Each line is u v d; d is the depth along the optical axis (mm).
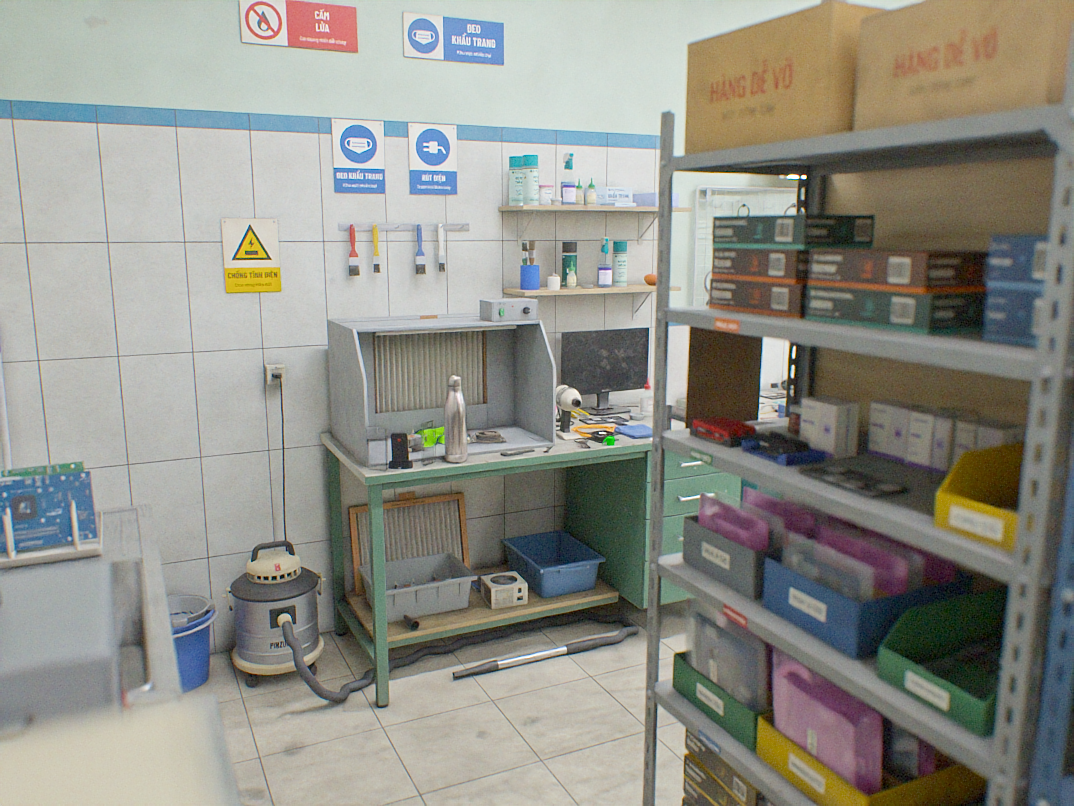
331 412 3413
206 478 3344
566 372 3778
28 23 2856
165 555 3328
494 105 3579
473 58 3501
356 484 3604
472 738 2889
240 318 3297
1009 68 1271
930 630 1632
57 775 352
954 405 1889
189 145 3121
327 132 3316
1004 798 1322
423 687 3214
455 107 3511
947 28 1365
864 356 2106
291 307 3370
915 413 1788
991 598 1689
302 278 3369
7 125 2879
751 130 1764
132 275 3114
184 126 3104
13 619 1168
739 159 1754
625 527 3558
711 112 1866
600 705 3091
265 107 3208
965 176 1819
